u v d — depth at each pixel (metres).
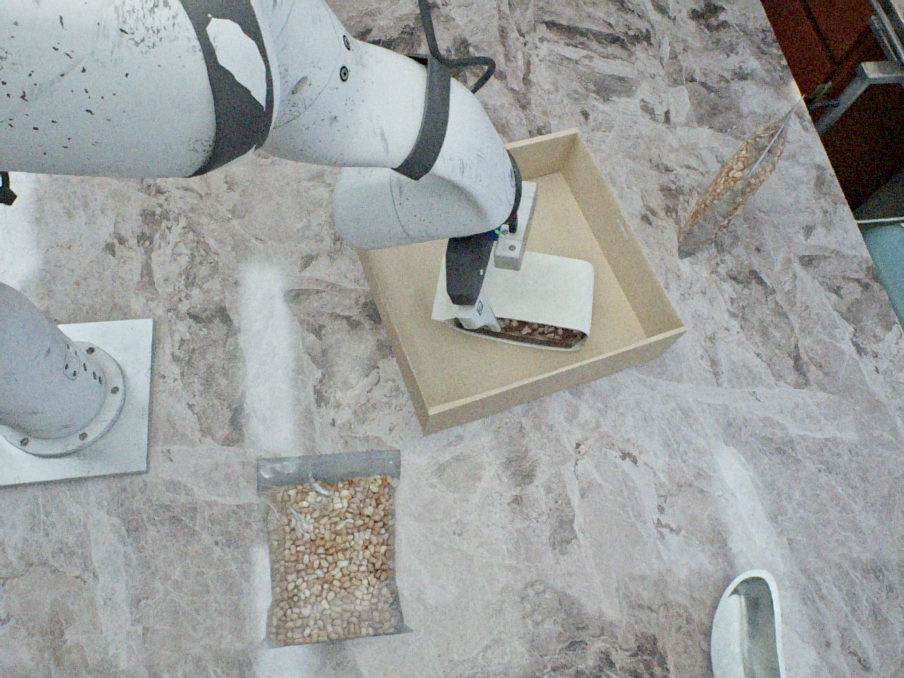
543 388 0.726
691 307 0.839
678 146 0.943
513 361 0.775
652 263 0.859
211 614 0.641
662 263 0.861
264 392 0.734
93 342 0.726
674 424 0.773
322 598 0.614
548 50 0.990
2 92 0.212
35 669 0.608
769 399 0.799
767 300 0.856
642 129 0.949
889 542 0.744
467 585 0.677
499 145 0.466
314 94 0.342
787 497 0.752
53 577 0.639
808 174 0.949
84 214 0.798
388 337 0.766
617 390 0.782
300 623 0.601
